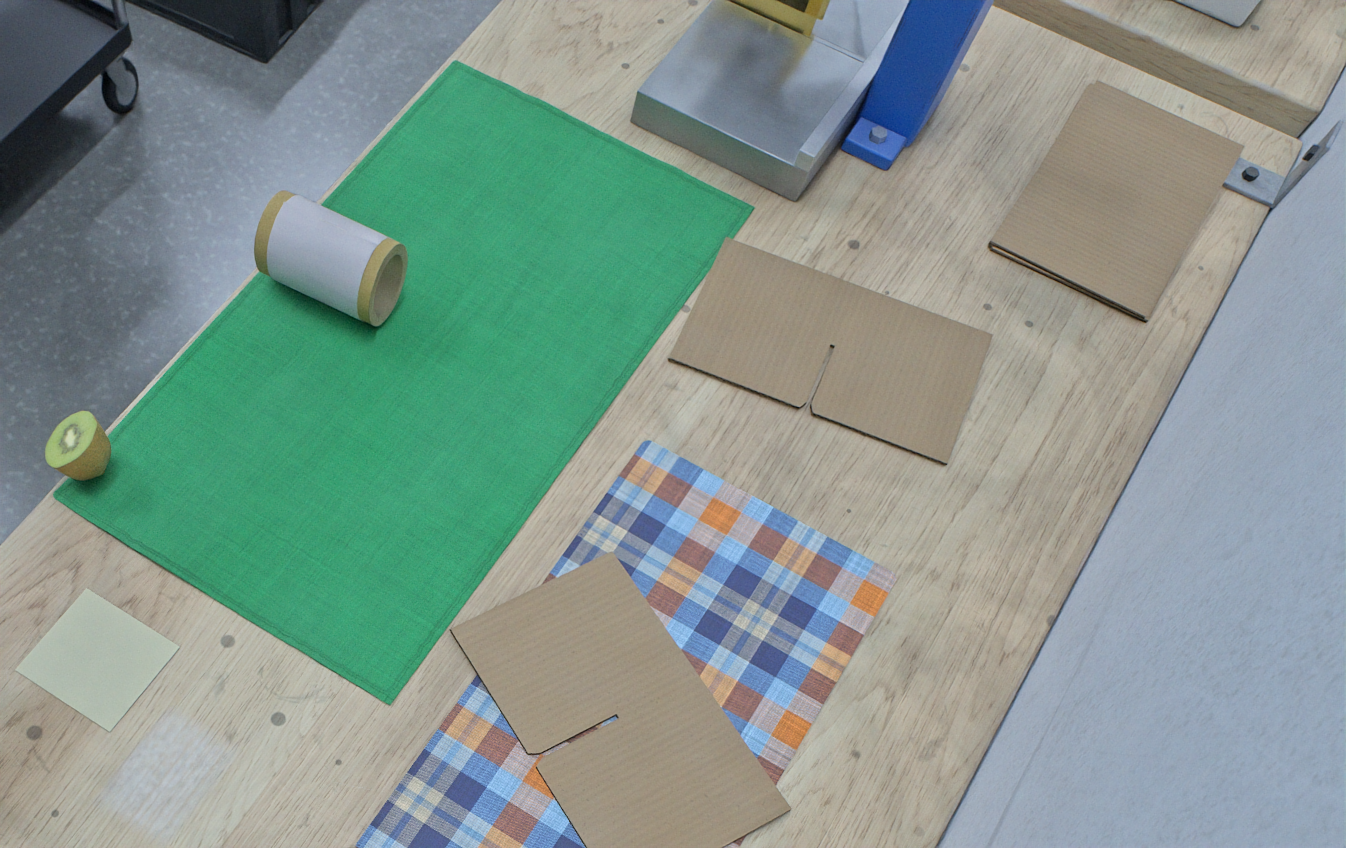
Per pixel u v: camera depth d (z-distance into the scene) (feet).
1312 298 2.319
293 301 2.923
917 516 2.744
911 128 3.091
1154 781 1.661
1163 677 1.862
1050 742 2.194
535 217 3.037
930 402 2.846
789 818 2.472
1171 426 2.748
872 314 2.936
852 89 3.024
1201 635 1.819
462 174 3.084
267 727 2.521
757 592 2.658
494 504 2.727
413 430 2.795
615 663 2.574
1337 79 3.325
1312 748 1.320
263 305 2.918
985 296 2.981
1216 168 3.122
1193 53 3.309
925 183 3.113
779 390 2.847
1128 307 2.948
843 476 2.779
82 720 2.518
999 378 2.891
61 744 2.497
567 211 3.046
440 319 2.913
